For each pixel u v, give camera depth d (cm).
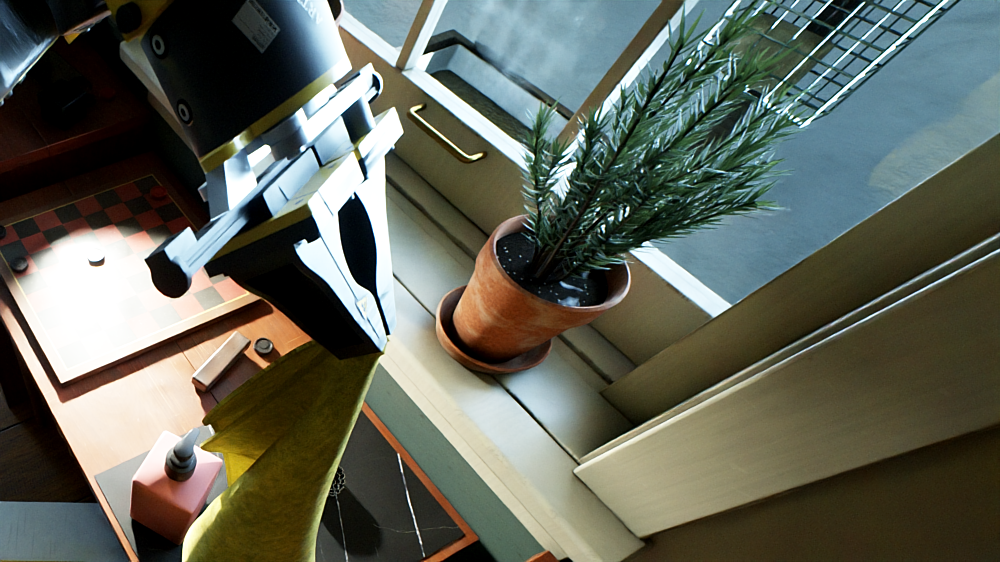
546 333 53.2
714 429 42.7
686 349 50.8
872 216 38.0
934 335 31.3
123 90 101.0
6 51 31.6
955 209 34.9
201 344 82.4
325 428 26.8
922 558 36.9
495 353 58.3
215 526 39.8
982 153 33.3
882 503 37.5
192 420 76.6
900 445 34.3
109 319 82.9
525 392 59.3
